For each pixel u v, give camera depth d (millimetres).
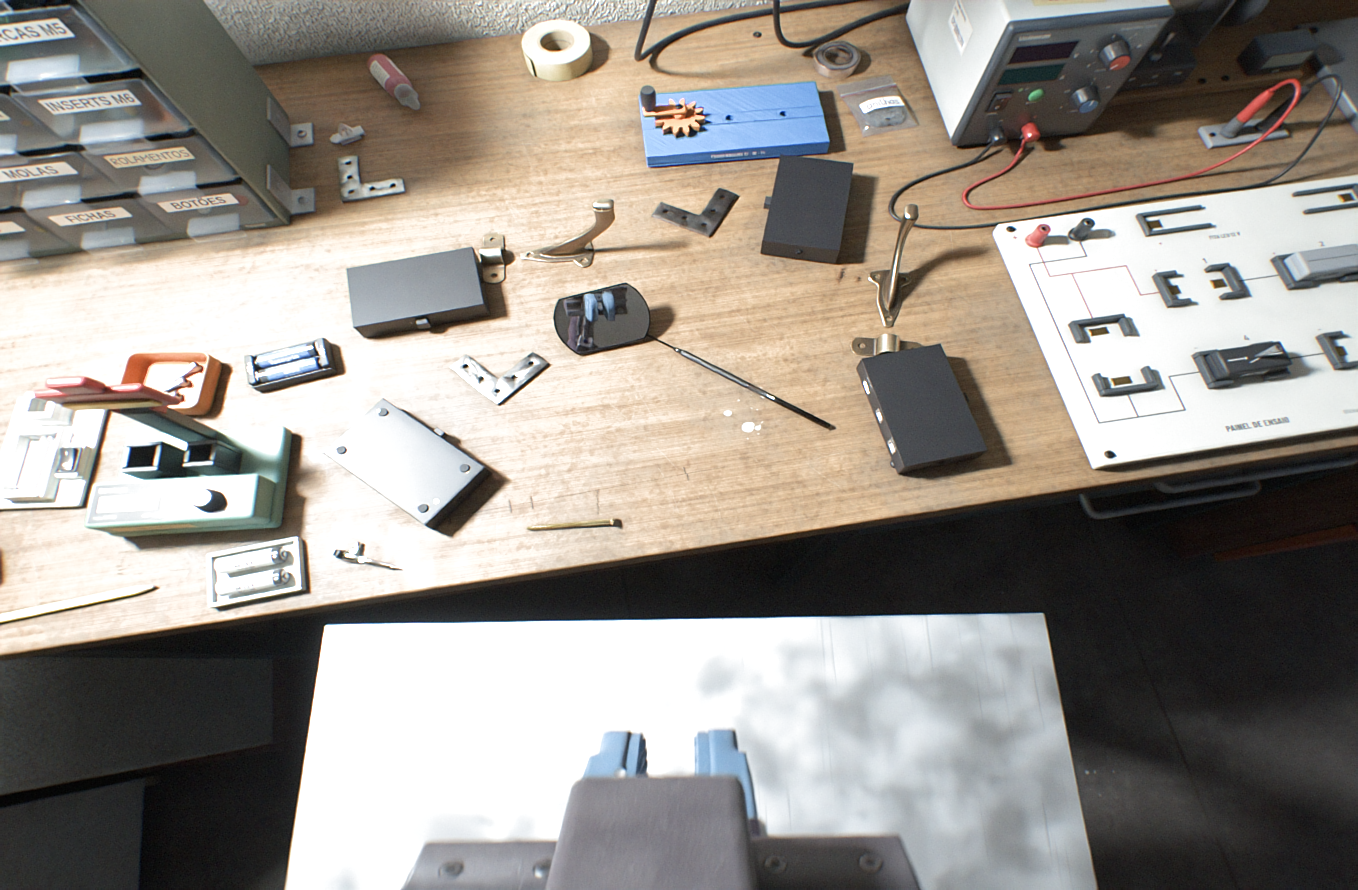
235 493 565
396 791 530
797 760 536
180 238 705
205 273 690
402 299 648
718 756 188
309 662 1407
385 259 695
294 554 589
